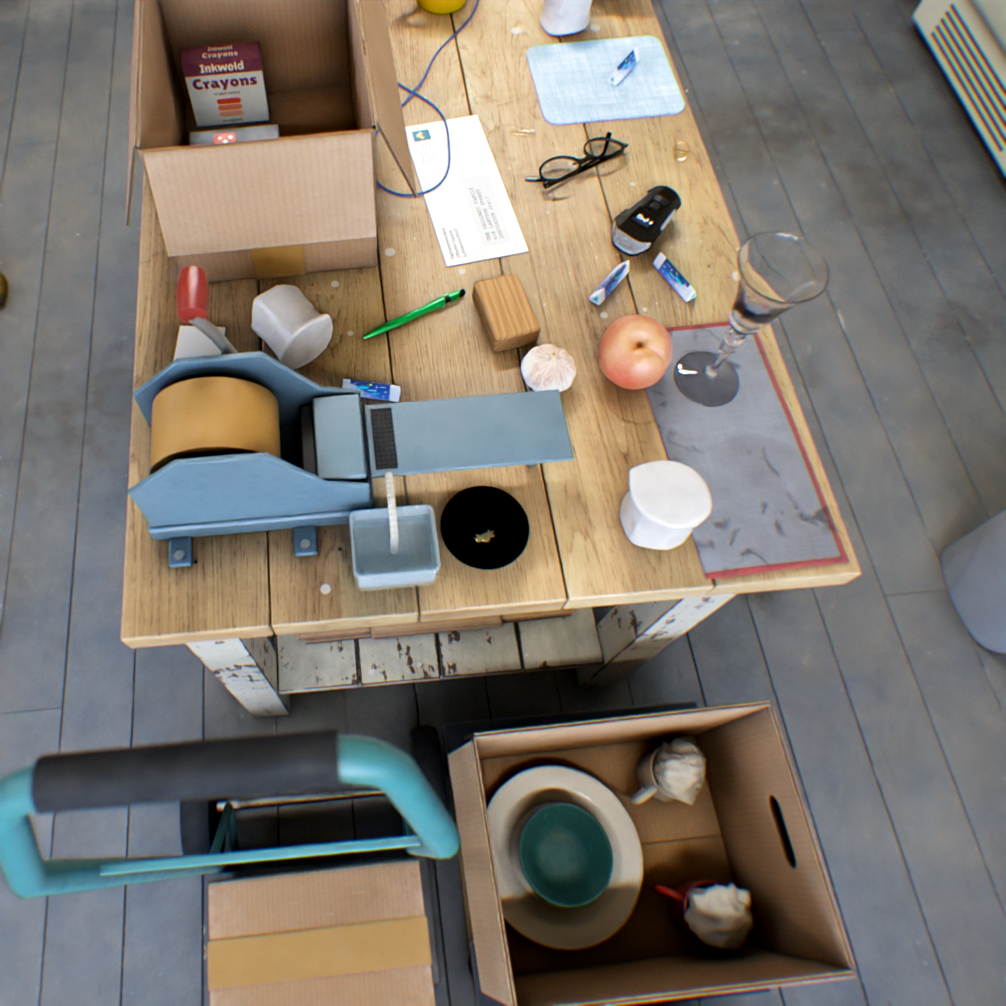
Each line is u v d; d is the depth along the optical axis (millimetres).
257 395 806
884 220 2123
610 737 1334
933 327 1972
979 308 1994
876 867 1466
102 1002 1404
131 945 1440
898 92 2328
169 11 1067
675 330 996
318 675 1427
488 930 1097
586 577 865
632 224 1031
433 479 919
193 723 1605
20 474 1856
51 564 1759
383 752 489
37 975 1424
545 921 1288
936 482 1794
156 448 786
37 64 2467
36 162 2287
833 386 1907
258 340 1009
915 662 1624
